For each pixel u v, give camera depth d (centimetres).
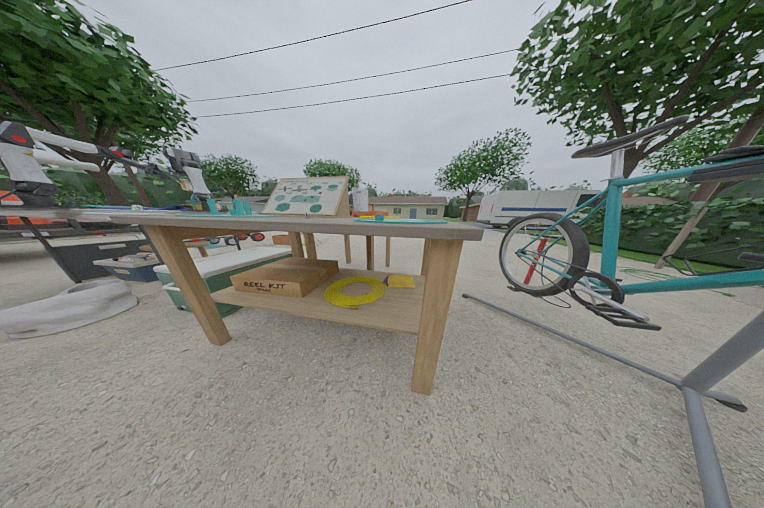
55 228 168.6
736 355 42.3
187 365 57.0
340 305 57.7
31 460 34.8
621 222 275.3
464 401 47.7
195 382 51.4
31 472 33.3
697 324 85.9
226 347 64.9
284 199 81.5
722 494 30.2
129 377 52.5
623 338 74.5
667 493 32.4
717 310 99.9
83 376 52.5
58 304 72.7
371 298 63.5
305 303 59.4
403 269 163.1
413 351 64.9
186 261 52.9
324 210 74.2
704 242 198.1
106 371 54.3
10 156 64.1
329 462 35.5
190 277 54.3
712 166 34.6
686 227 166.4
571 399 48.9
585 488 32.8
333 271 86.4
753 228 163.4
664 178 41.7
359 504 30.4
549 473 34.6
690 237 202.3
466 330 77.6
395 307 58.1
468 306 98.3
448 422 42.8
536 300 107.3
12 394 47.0
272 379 52.8
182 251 51.8
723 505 29.0
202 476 33.2
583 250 60.8
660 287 40.3
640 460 36.8
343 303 58.9
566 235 68.3
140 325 76.2
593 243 326.6
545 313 92.8
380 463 35.5
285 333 73.1
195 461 35.2
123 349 62.9
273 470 34.2
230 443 38.0
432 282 34.2
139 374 53.5
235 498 30.8
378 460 35.9
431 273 33.5
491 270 165.9
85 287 84.8
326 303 59.7
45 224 163.9
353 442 38.6
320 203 76.4
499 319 86.5
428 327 39.0
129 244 137.6
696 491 32.7
